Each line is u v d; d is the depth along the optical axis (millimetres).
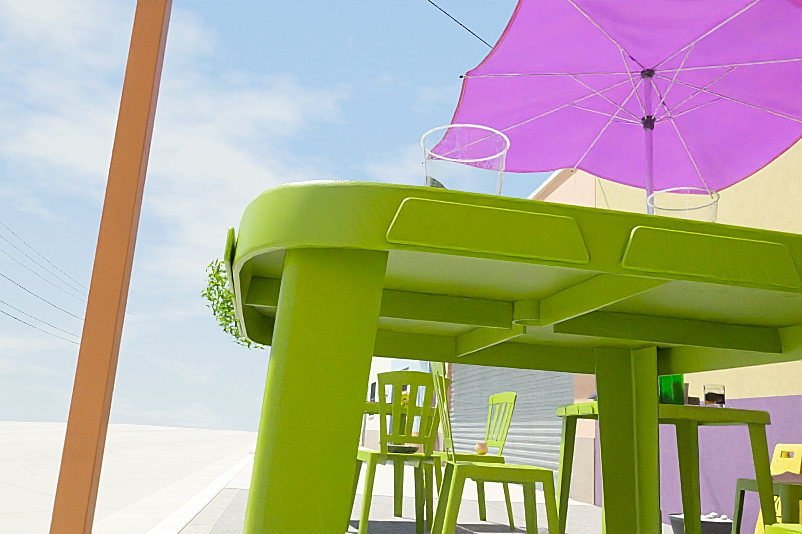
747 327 907
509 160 3938
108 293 1570
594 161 4023
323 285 497
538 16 2577
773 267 521
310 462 464
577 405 2898
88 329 1547
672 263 505
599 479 6460
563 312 760
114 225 1604
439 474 3622
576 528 4658
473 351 1084
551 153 3885
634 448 1168
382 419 3585
